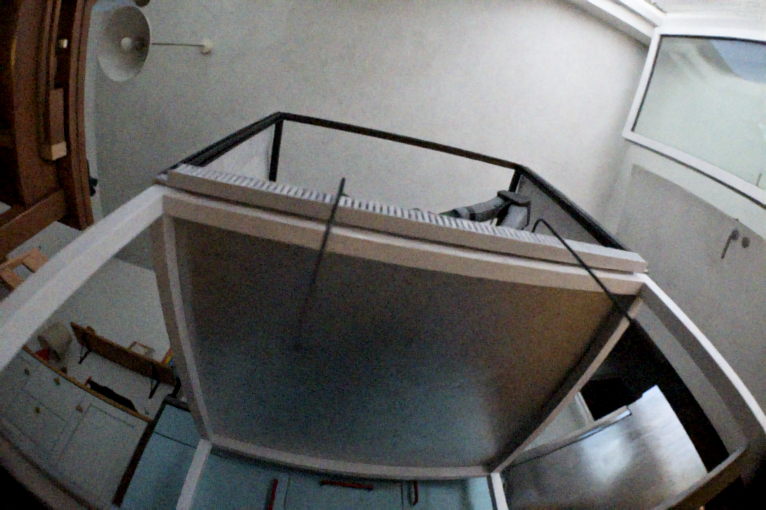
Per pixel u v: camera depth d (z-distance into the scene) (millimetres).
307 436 873
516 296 655
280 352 716
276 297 653
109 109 2069
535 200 1343
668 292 1453
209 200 549
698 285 1214
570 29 1894
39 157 440
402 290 644
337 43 1970
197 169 569
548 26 1897
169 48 1930
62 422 842
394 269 625
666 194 1528
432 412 813
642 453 899
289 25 1918
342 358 720
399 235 591
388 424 836
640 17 1633
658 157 1858
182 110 2105
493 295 652
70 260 304
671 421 932
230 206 548
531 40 1941
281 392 780
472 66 2021
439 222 579
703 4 1088
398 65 2025
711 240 1151
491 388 777
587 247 625
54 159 454
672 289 1422
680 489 613
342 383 757
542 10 1857
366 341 698
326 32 1942
